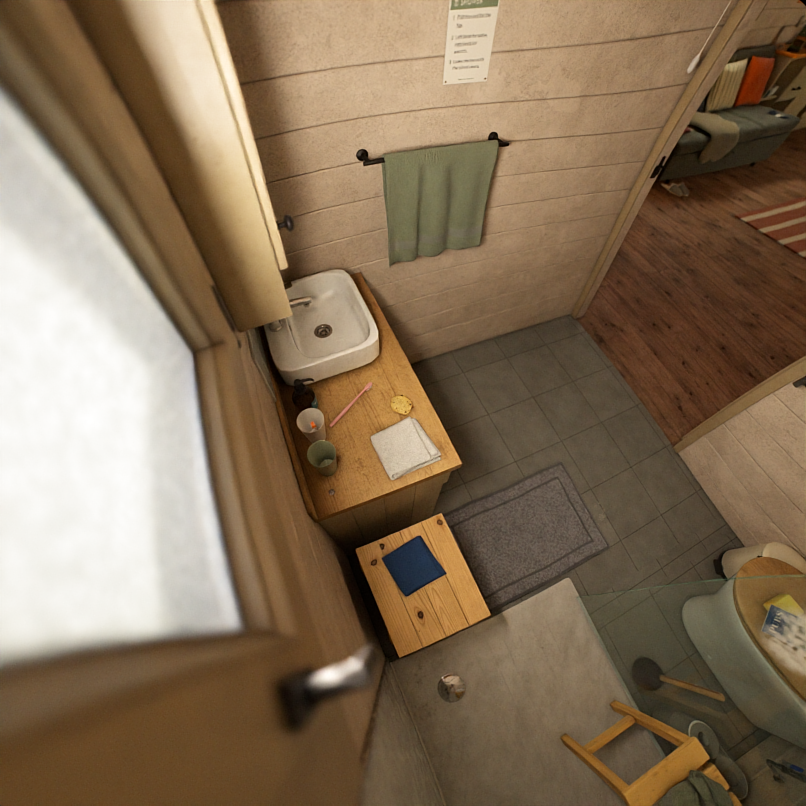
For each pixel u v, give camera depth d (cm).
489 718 130.6
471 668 140.8
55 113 20.0
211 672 13.9
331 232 127.3
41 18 18.2
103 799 7.6
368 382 118.8
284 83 81.4
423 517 153.7
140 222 27.9
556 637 145.3
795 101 382.9
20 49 17.8
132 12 34.5
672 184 331.9
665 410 201.3
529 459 188.1
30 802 6.3
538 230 162.5
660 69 111.7
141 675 10.0
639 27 98.5
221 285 69.3
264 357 112.0
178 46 37.5
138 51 36.7
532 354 221.7
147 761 8.9
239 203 57.1
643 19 97.2
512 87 101.3
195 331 39.8
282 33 73.1
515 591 155.8
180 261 33.2
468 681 138.3
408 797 57.9
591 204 158.3
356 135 100.1
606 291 251.8
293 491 83.1
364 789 34.8
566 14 89.2
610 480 181.0
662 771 90.0
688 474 180.8
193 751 10.7
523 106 107.7
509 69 96.3
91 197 24.0
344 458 106.2
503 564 162.3
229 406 39.5
